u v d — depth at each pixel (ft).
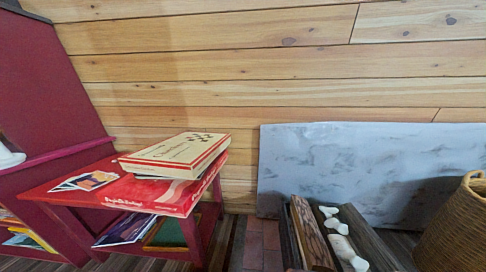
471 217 1.642
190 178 1.320
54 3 1.759
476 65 1.607
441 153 1.992
